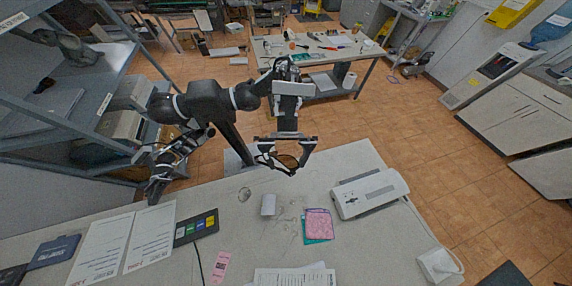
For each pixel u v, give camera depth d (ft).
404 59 9.370
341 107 7.336
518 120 5.433
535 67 5.175
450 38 7.795
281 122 1.097
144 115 4.227
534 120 5.111
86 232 1.710
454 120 7.317
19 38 2.841
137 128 3.687
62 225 1.733
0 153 2.268
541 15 5.303
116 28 8.758
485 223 4.711
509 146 5.787
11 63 2.672
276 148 5.783
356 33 6.280
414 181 5.366
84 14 6.557
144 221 1.801
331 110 7.172
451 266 1.657
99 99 2.786
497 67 6.053
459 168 5.791
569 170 4.652
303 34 5.890
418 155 6.014
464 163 5.936
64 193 2.924
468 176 5.618
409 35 9.689
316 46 5.377
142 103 4.105
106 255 1.606
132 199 4.201
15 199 2.376
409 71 8.686
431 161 5.892
